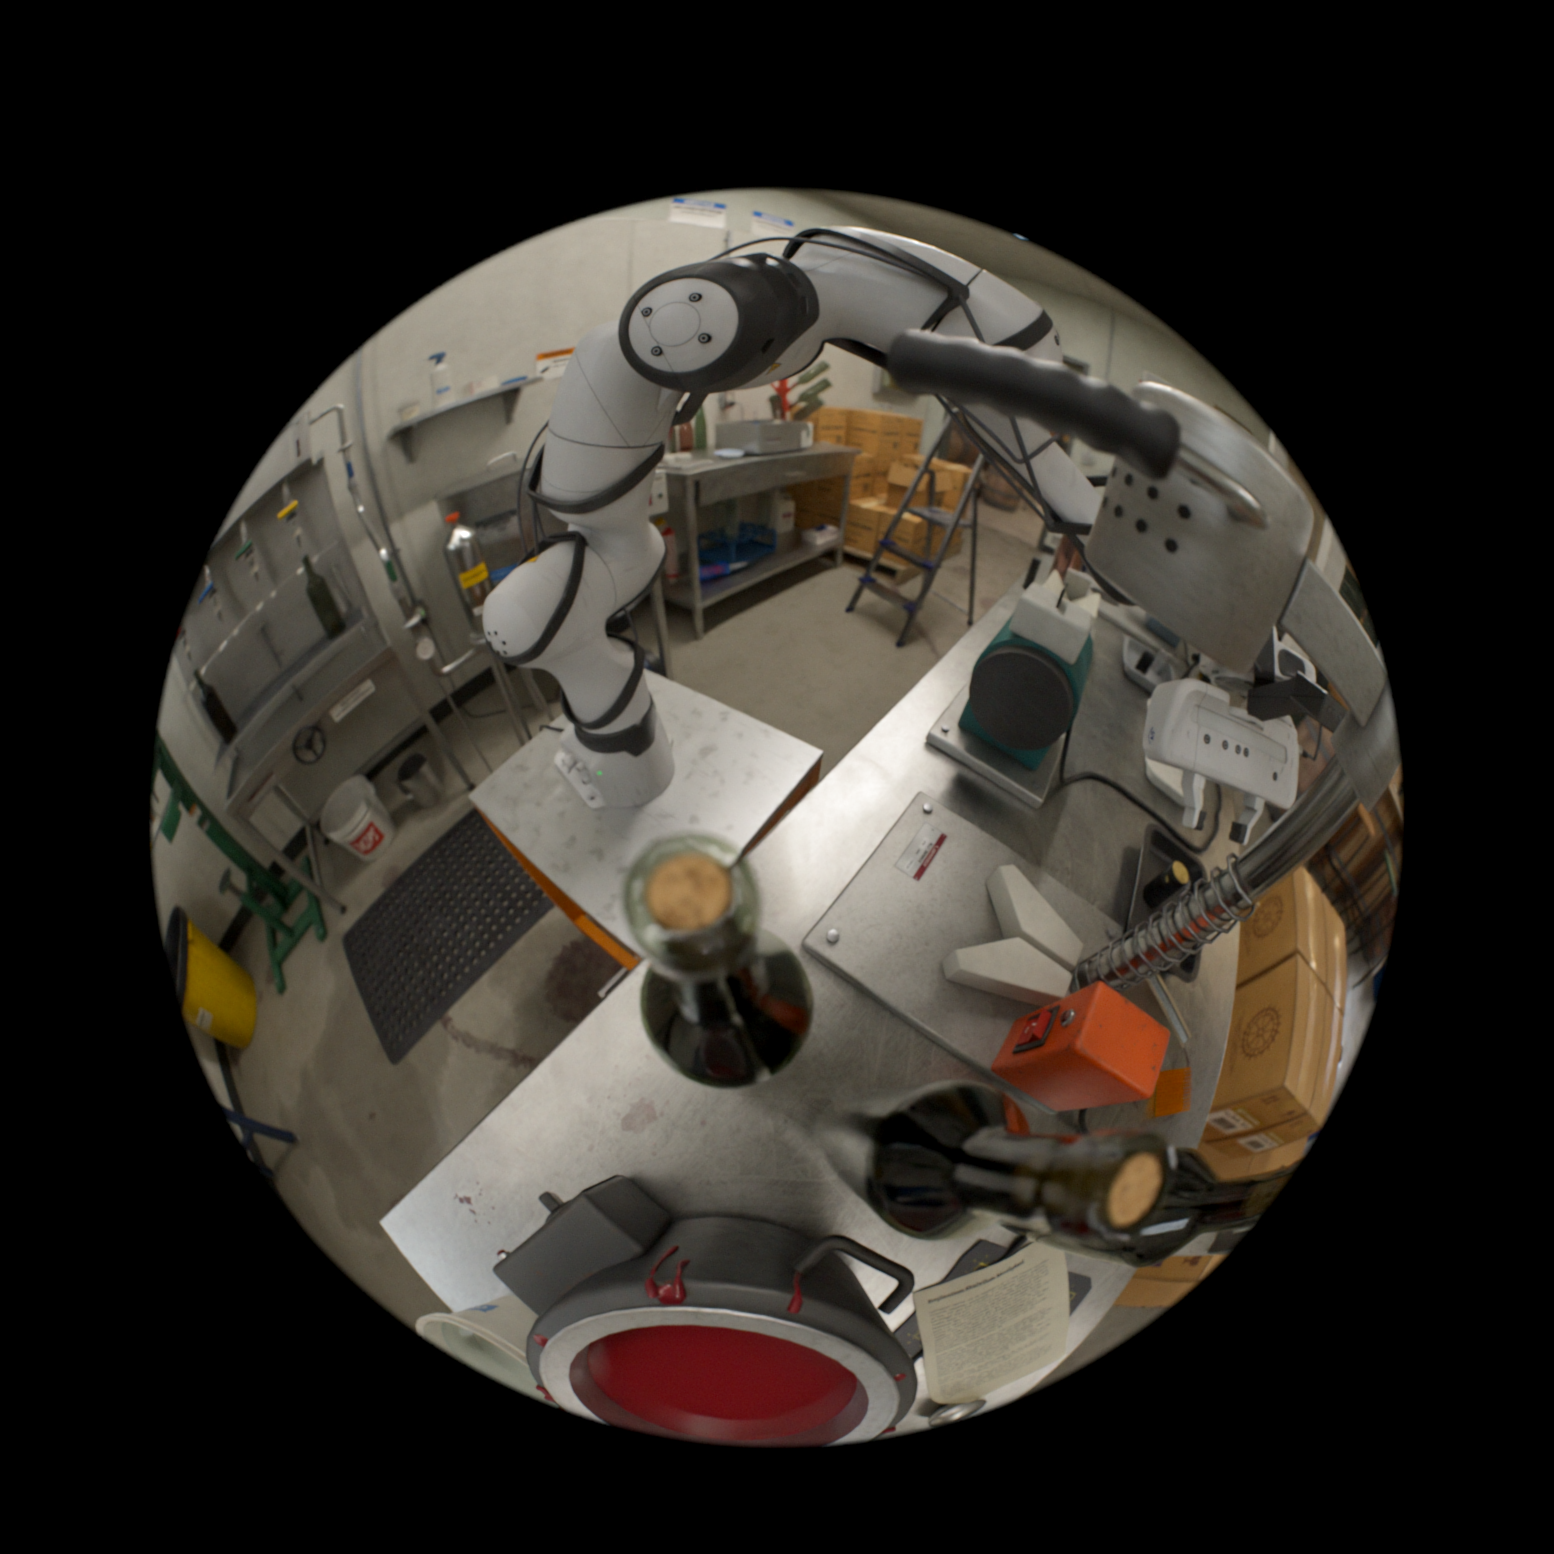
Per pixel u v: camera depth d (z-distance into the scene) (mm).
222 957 647
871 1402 65
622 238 525
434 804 1419
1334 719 107
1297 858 114
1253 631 83
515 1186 237
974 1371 119
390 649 909
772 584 2437
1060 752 523
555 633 371
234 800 567
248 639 551
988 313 108
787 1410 74
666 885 87
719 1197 255
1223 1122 367
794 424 1586
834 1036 338
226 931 824
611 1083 305
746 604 2273
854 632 2135
